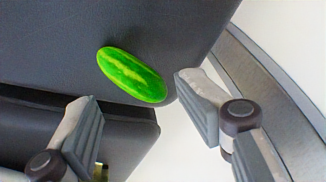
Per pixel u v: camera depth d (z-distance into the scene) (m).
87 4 0.093
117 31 0.111
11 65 0.106
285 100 0.170
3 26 0.085
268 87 0.194
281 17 0.188
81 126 0.055
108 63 0.102
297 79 0.163
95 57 0.121
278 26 0.192
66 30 0.101
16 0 0.077
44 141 0.157
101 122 0.075
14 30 0.089
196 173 0.288
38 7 0.085
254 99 0.210
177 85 0.075
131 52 0.124
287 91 0.171
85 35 0.107
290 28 0.176
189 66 0.146
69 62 0.118
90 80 0.135
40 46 0.103
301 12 0.162
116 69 0.099
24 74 0.115
